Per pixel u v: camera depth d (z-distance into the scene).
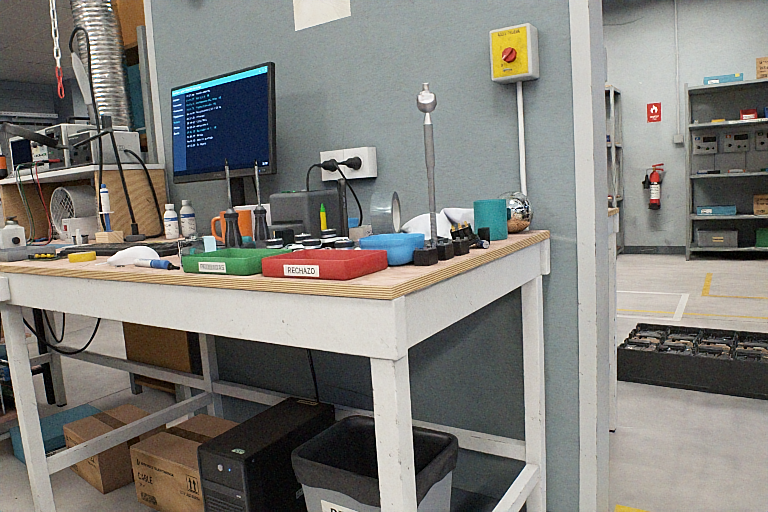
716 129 5.793
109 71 2.311
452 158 1.455
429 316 0.847
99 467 1.828
